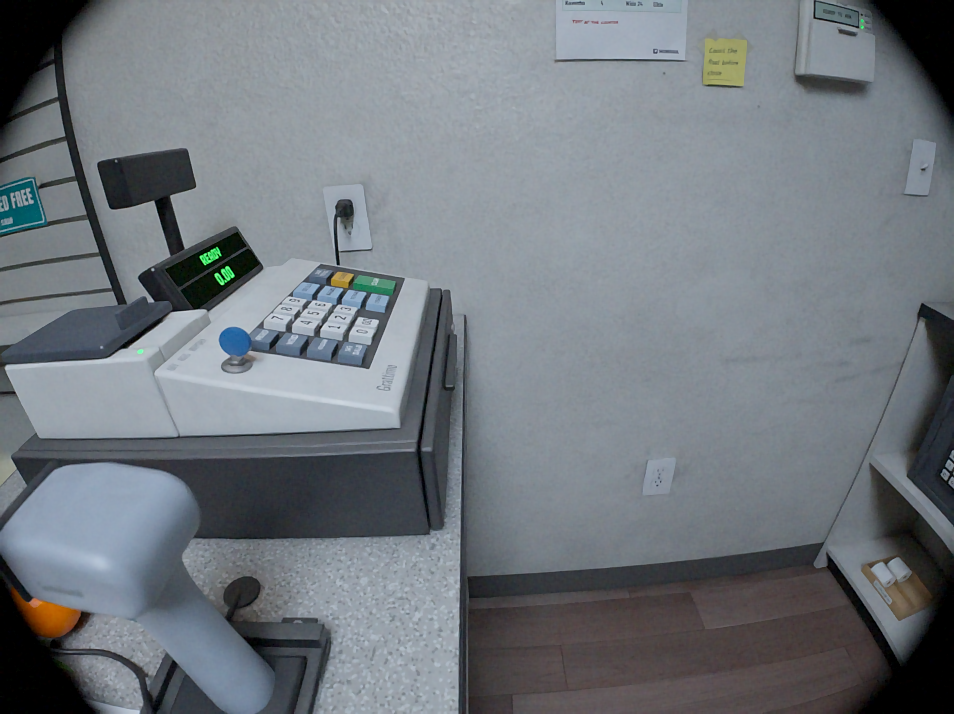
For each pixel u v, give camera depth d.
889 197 0.809
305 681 0.291
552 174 0.791
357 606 0.357
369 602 0.360
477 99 0.733
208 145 0.749
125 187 0.486
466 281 0.878
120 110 0.711
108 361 0.358
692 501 1.169
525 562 1.260
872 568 1.126
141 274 0.456
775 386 1.008
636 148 0.772
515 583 1.298
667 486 1.133
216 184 0.780
